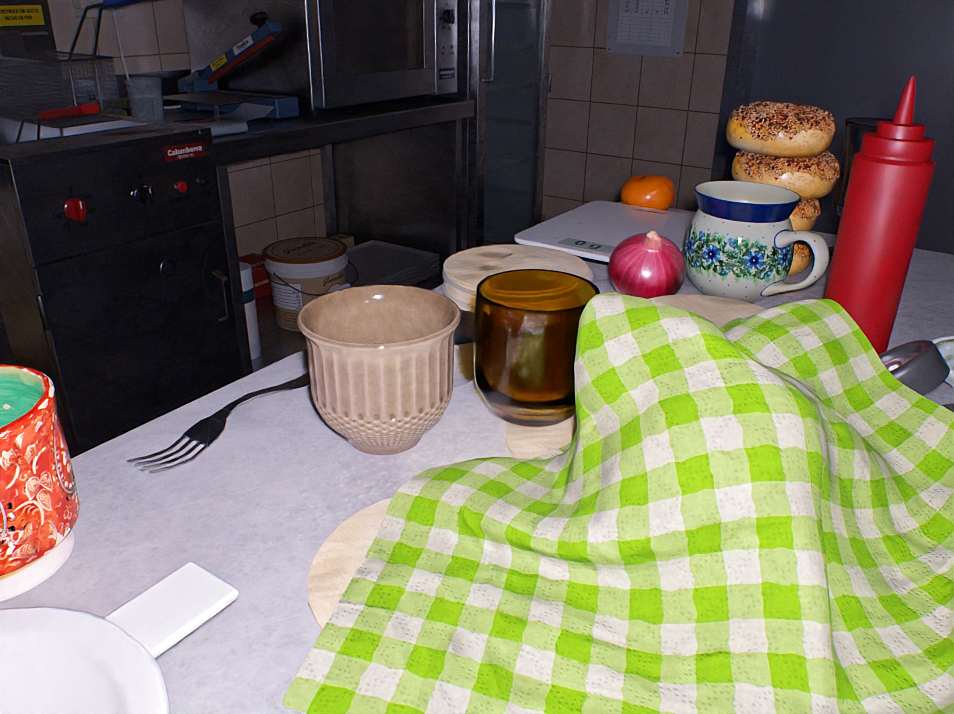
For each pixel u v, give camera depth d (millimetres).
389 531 379
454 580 349
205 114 2099
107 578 351
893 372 472
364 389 409
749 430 313
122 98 2082
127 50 2164
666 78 2714
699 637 311
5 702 276
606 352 366
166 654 310
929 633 322
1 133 1769
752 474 308
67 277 1434
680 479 317
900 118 521
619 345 363
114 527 385
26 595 339
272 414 494
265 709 287
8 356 1429
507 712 285
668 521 316
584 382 374
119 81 2139
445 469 412
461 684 295
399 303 475
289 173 2808
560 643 315
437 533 377
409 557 363
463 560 362
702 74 2638
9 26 1744
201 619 292
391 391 411
